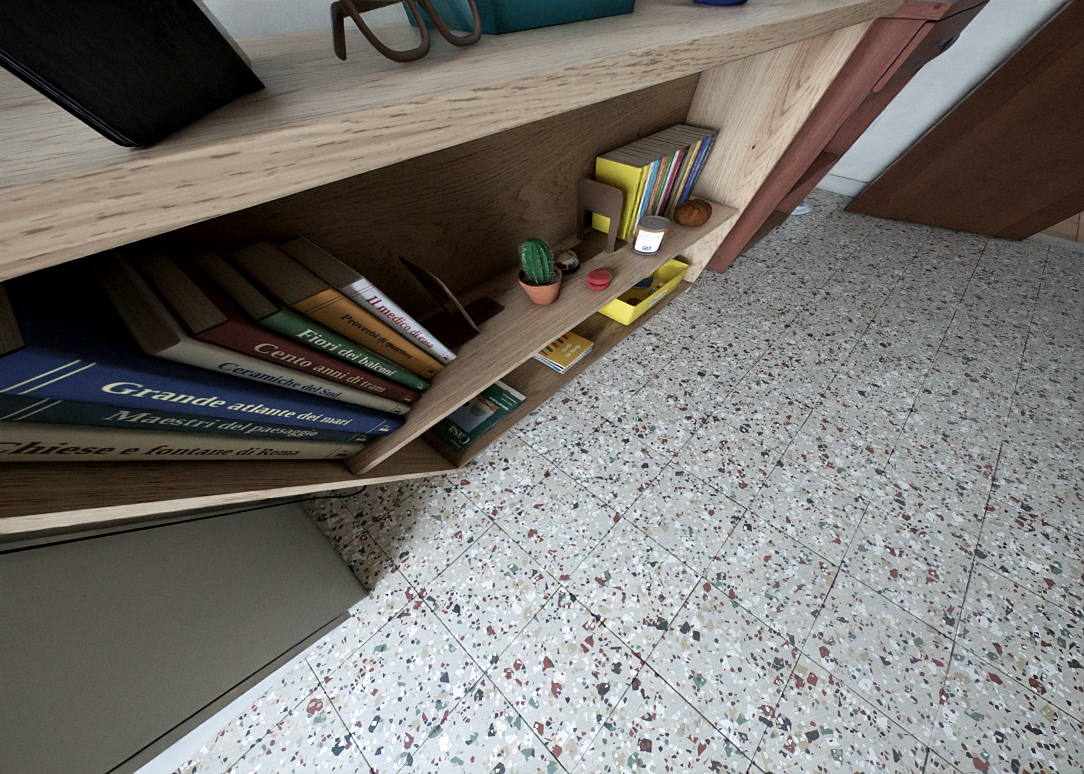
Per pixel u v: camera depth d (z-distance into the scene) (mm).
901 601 592
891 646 553
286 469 298
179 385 178
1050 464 745
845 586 606
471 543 656
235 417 221
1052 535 655
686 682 529
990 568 622
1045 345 967
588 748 486
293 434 287
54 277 183
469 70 145
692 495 710
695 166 643
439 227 428
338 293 254
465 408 761
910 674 532
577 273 599
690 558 636
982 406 841
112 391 158
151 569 413
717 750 483
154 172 87
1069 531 660
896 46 537
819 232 1363
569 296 559
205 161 92
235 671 375
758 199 884
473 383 448
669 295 1017
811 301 1097
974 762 474
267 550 547
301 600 506
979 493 707
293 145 103
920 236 1338
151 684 324
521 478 736
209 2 199
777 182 820
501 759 480
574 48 176
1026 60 894
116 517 179
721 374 912
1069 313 1051
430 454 647
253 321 211
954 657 544
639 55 173
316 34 215
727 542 653
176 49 99
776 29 247
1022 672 532
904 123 1260
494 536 663
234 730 500
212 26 109
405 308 497
